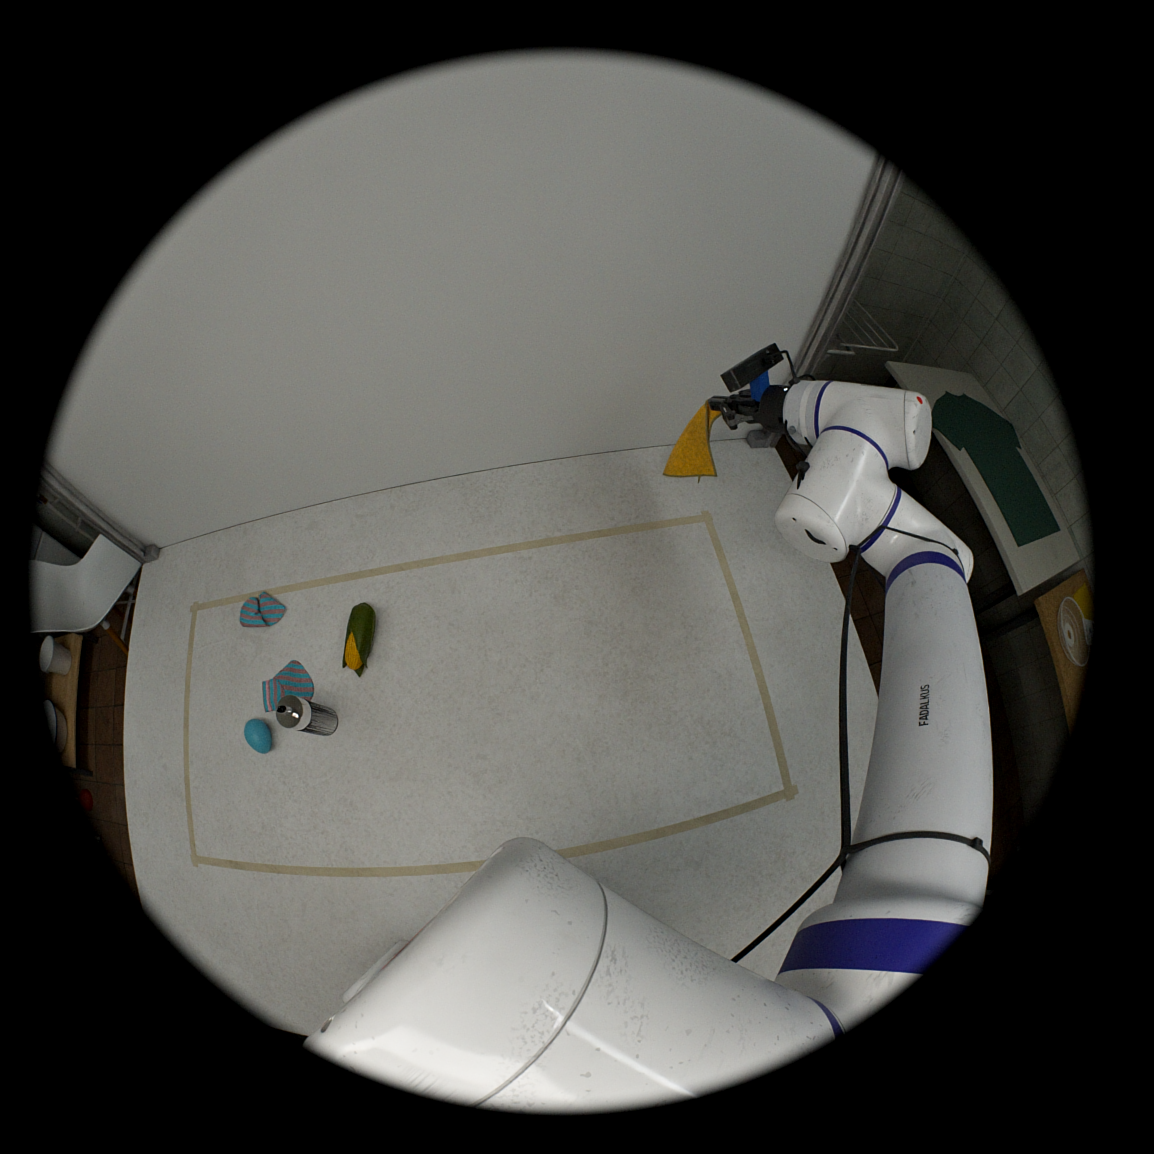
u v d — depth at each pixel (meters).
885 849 0.168
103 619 1.120
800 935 0.162
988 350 1.210
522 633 0.897
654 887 0.692
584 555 0.969
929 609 0.297
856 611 1.679
